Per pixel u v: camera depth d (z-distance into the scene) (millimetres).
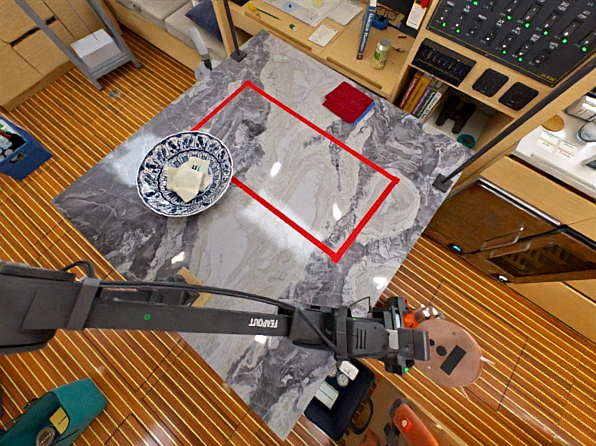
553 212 988
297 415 687
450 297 1587
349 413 1225
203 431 1360
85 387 1357
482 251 1440
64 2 1948
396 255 835
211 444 1341
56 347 1502
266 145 984
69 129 2041
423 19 918
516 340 1502
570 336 1508
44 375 1453
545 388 1419
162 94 2161
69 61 2220
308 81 1095
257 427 1365
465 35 804
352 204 898
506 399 1403
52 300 253
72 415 1189
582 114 896
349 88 1050
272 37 1189
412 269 1647
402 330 385
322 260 830
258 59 1141
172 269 823
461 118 1196
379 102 1054
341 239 854
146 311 308
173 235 862
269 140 992
